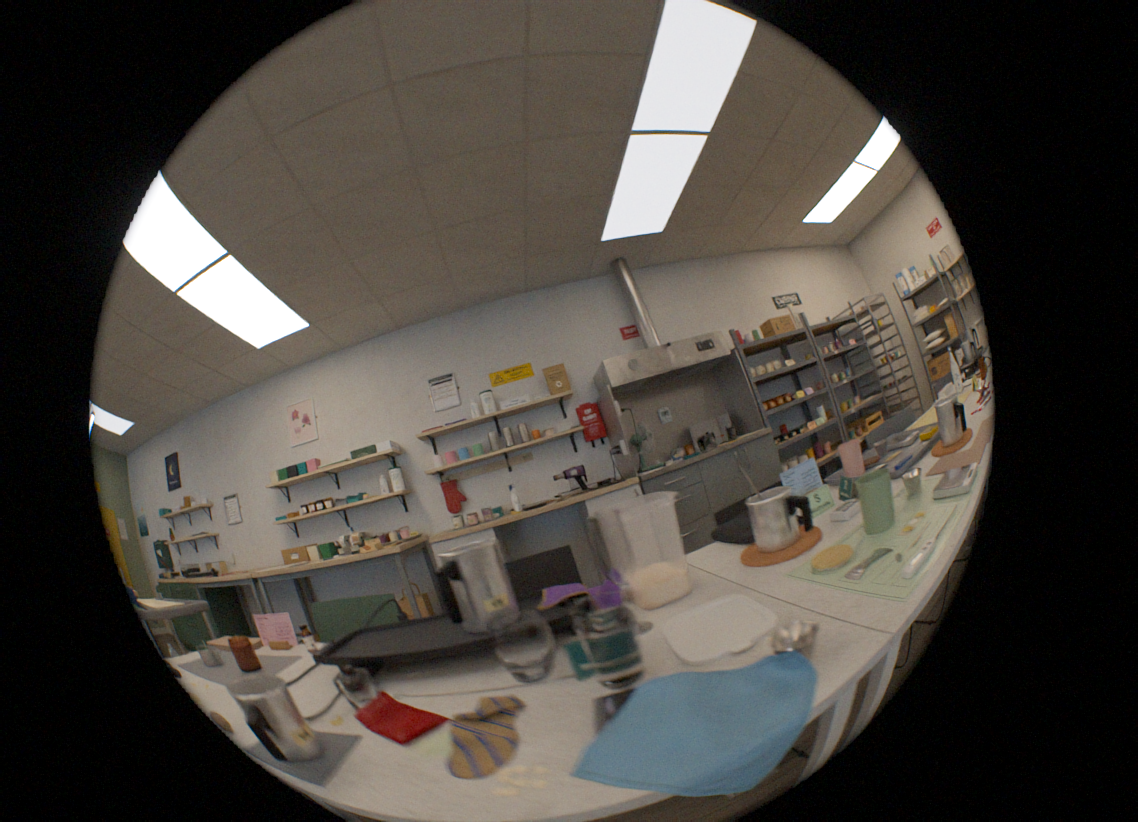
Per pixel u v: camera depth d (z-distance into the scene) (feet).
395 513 10.506
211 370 8.914
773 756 0.608
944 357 8.130
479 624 2.148
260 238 5.633
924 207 6.789
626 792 0.663
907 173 6.352
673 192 8.364
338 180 5.311
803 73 3.779
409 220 7.127
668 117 5.752
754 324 12.018
